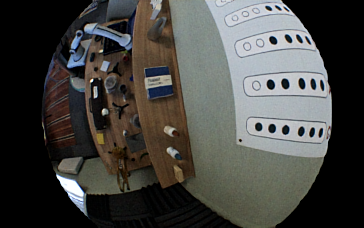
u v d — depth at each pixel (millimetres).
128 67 754
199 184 529
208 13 238
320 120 53
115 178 695
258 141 218
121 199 431
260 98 200
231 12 172
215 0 183
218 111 327
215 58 286
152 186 640
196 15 282
